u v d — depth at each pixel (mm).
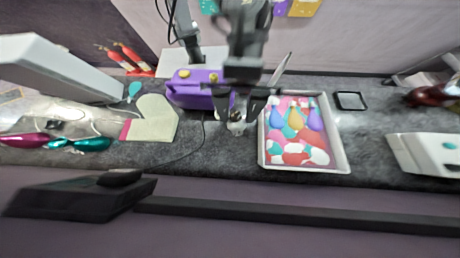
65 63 272
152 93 412
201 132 348
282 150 288
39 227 105
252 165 307
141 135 341
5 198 148
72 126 359
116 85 394
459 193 277
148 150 326
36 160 317
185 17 348
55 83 270
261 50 164
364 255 95
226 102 202
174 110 382
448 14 843
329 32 1017
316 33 1032
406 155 293
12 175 233
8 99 1461
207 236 105
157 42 1220
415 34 993
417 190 280
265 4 130
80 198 121
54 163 313
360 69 1437
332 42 1108
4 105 1423
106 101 379
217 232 111
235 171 301
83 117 372
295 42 1130
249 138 339
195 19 975
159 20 1000
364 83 1532
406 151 294
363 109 362
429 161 258
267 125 321
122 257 82
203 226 118
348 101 388
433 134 275
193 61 536
